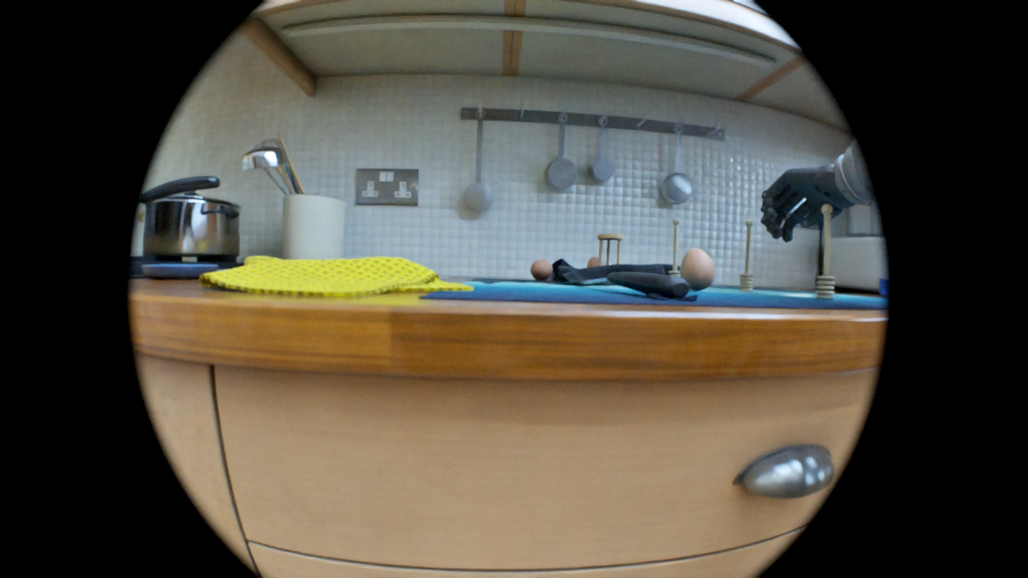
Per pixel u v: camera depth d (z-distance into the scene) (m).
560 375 0.178
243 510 0.196
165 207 0.486
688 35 0.558
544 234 0.783
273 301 0.174
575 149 0.772
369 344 0.174
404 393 0.193
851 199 0.299
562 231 0.784
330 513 0.197
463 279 0.649
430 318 0.174
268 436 0.193
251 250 0.761
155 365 0.187
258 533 0.197
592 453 0.200
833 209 0.348
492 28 0.566
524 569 0.208
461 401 0.195
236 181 0.748
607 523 0.204
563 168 0.732
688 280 0.408
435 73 0.745
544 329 0.176
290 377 0.191
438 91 0.752
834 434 0.207
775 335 0.182
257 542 0.201
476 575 0.204
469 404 0.195
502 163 0.769
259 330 0.171
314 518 0.197
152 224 0.483
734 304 0.235
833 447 0.208
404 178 0.754
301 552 0.203
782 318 0.182
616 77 0.734
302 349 0.173
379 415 0.194
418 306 0.176
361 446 0.195
